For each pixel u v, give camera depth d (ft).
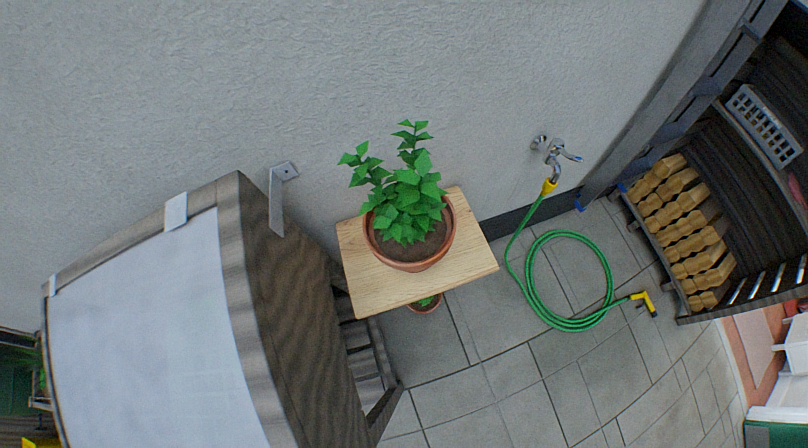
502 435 2.651
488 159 1.968
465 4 0.826
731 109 1.565
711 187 2.699
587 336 3.193
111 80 0.466
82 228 0.834
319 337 1.234
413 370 3.188
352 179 0.972
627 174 2.713
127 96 0.558
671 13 0.891
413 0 0.767
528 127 1.740
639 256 3.713
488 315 3.503
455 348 3.306
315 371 1.024
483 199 2.610
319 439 0.765
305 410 0.788
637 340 3.025
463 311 3.557
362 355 2.805
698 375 2.471
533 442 2.545
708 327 2.826
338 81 0.998
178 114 0.763
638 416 2.426
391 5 0.764
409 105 1.260
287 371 0.805
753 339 2.370
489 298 3.623
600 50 1.177
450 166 1.889
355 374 2.693
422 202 1.042
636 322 3.169
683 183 2.660
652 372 2.720
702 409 2.132
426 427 2.797
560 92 1.473
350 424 1.096
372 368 2.726
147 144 0.775
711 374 2.387
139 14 0.372
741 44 0.914
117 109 0.564
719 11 0.669
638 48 1.185
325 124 1.182
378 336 2.966
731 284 2.391
